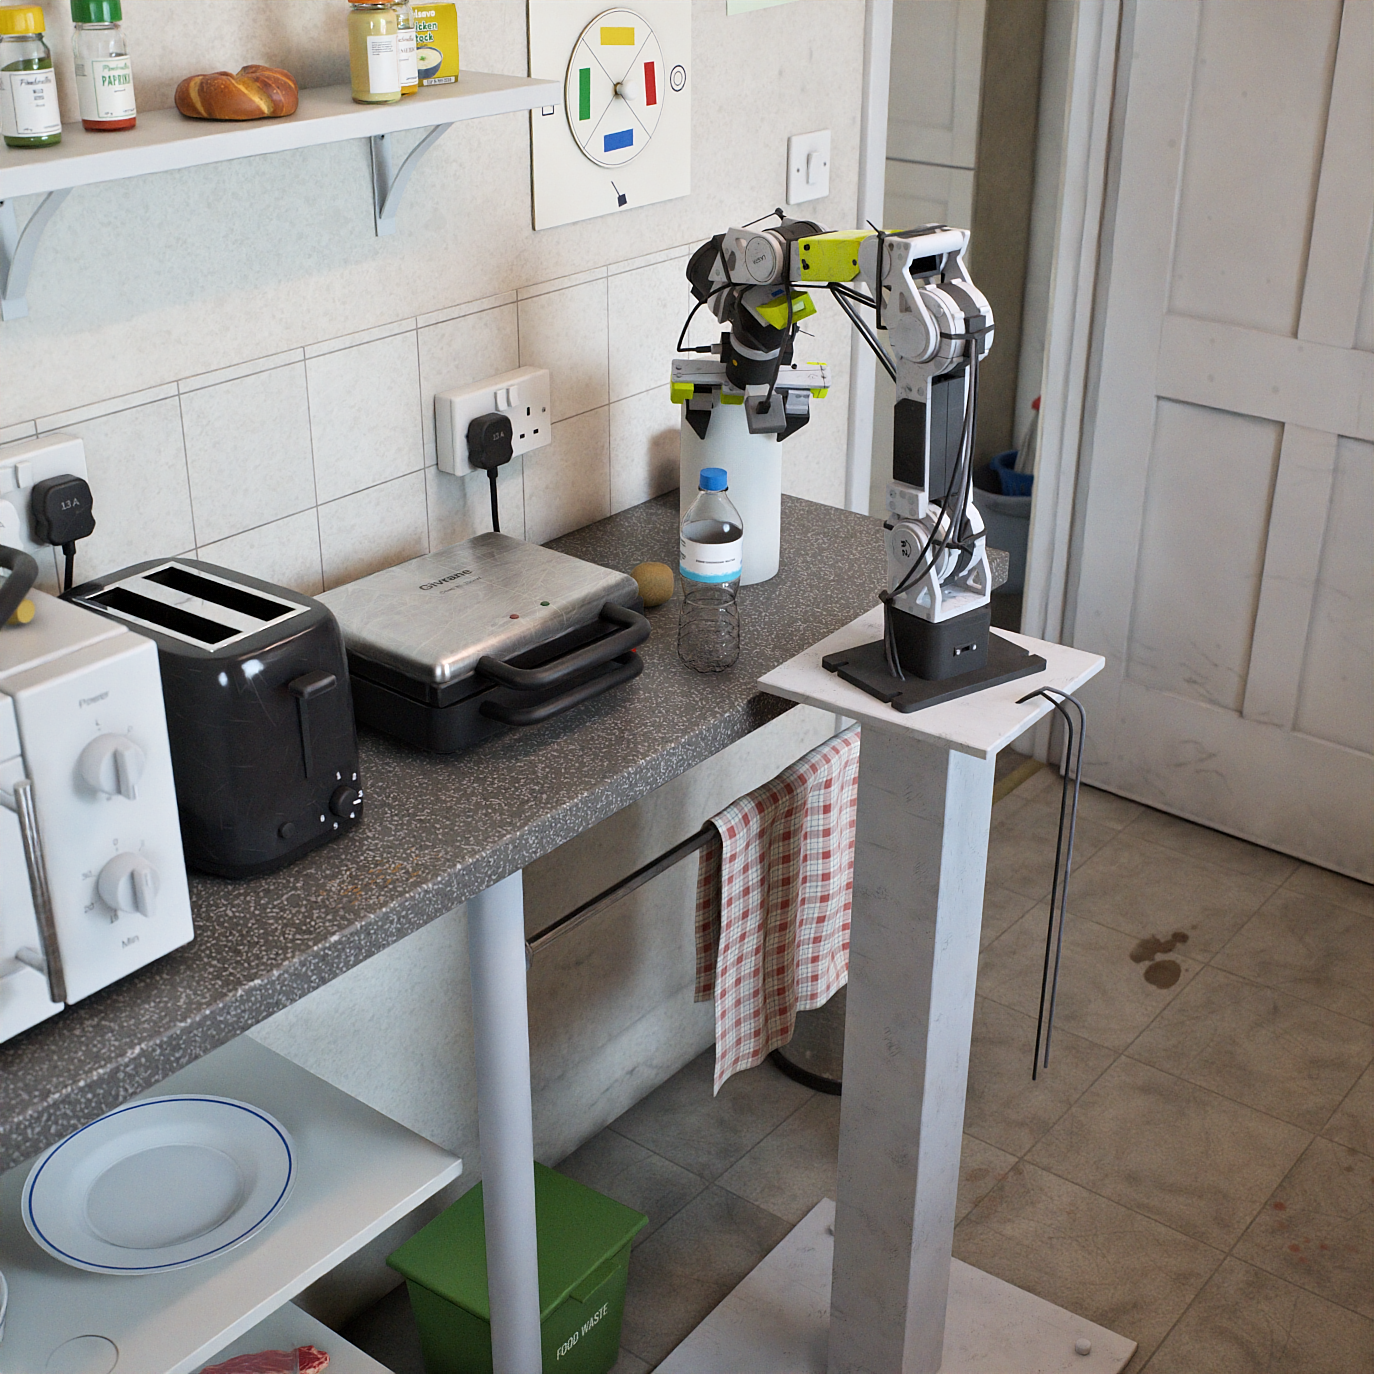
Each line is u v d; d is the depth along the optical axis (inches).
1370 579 119.48
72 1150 68.41
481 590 68.88
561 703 65.34
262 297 68.46
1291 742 126.48
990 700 67.86
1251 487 122.83
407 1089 88.13
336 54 68.04
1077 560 134.95
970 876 73.58
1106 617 132.89
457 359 76.99
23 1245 65.02
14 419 61.61
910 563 67.54
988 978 116.25
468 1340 80.76
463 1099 91.88
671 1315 90.08
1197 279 120.48
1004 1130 102.87
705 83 85.26
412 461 76.54
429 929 86.19
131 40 61.14
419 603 67.74
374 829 61.10
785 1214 96.64
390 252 72.85
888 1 94.09
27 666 48.38
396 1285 91.68
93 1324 61.66
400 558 77.54
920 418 65.62
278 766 57.22
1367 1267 93.10
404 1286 91.71
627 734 67.44
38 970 48.43
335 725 58.86
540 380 79.41
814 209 94.89
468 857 59.52
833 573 81.63
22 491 60.71
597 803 64.05
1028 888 125.94
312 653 57.44
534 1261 71.48
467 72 71.34
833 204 96.12
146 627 57.32
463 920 88.01
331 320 71.41
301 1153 69.69
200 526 68.70
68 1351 60.55
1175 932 121.07
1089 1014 112.81
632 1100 104.55
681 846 73.23
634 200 83.25
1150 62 117.09
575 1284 80.40
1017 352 177.36
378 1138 70.52
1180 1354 87.83
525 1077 67.59
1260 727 127.67
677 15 82.10
